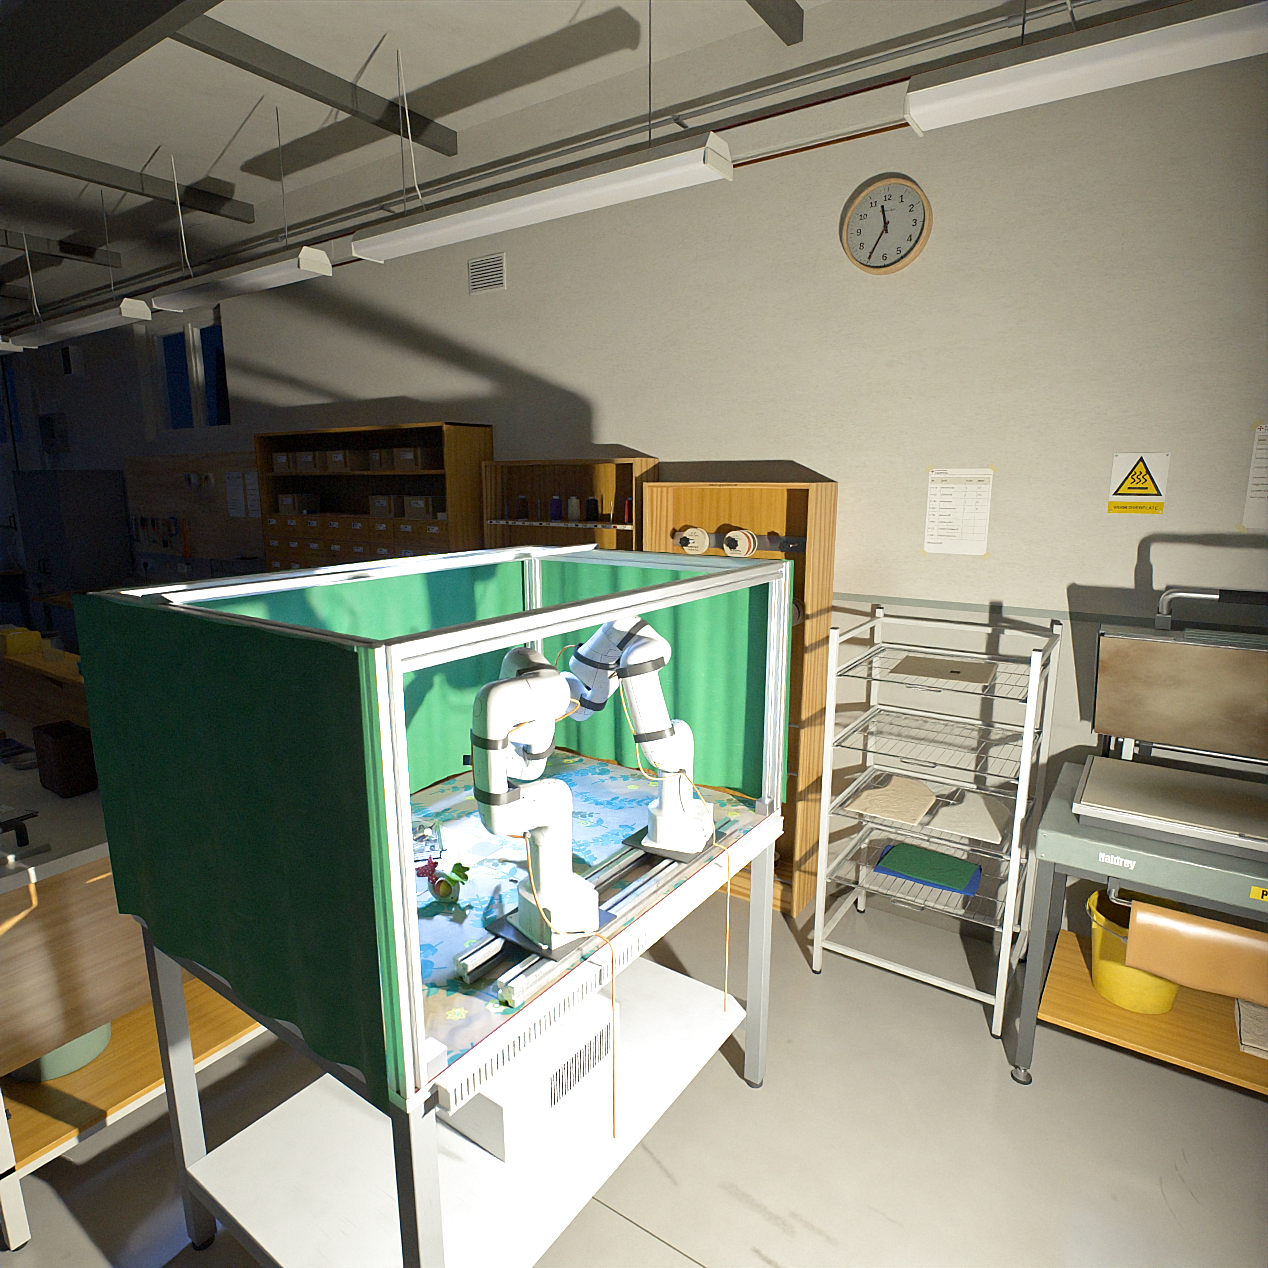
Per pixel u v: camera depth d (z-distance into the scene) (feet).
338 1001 3.826
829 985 8.911
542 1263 5.747
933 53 8.432
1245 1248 5.794
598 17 9.240
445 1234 5.157
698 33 9.587
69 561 19.646
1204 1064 6.701
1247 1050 6.813
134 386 19.395
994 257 8.435
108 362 19.956
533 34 9.593
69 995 5.887
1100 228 7.860
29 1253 5.798
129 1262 5.739
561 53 10.035
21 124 11.124
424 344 13.484
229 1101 7.259
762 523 10.398
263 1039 8.072
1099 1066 7.640
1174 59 5.298
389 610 6.874
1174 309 7.633
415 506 12.994
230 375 16.945
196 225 16.758
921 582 9.442
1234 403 7.493
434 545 12.626
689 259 10.448
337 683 3.340
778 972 9.153
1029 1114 7.071
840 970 9.182
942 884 8.555
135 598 4.672
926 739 9.720
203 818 4.366
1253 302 7.288
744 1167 6.553
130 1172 6.500
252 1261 5.756
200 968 4.891
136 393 19.395
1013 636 8.959
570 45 9.847
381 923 3.550
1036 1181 6.390
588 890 4.781
